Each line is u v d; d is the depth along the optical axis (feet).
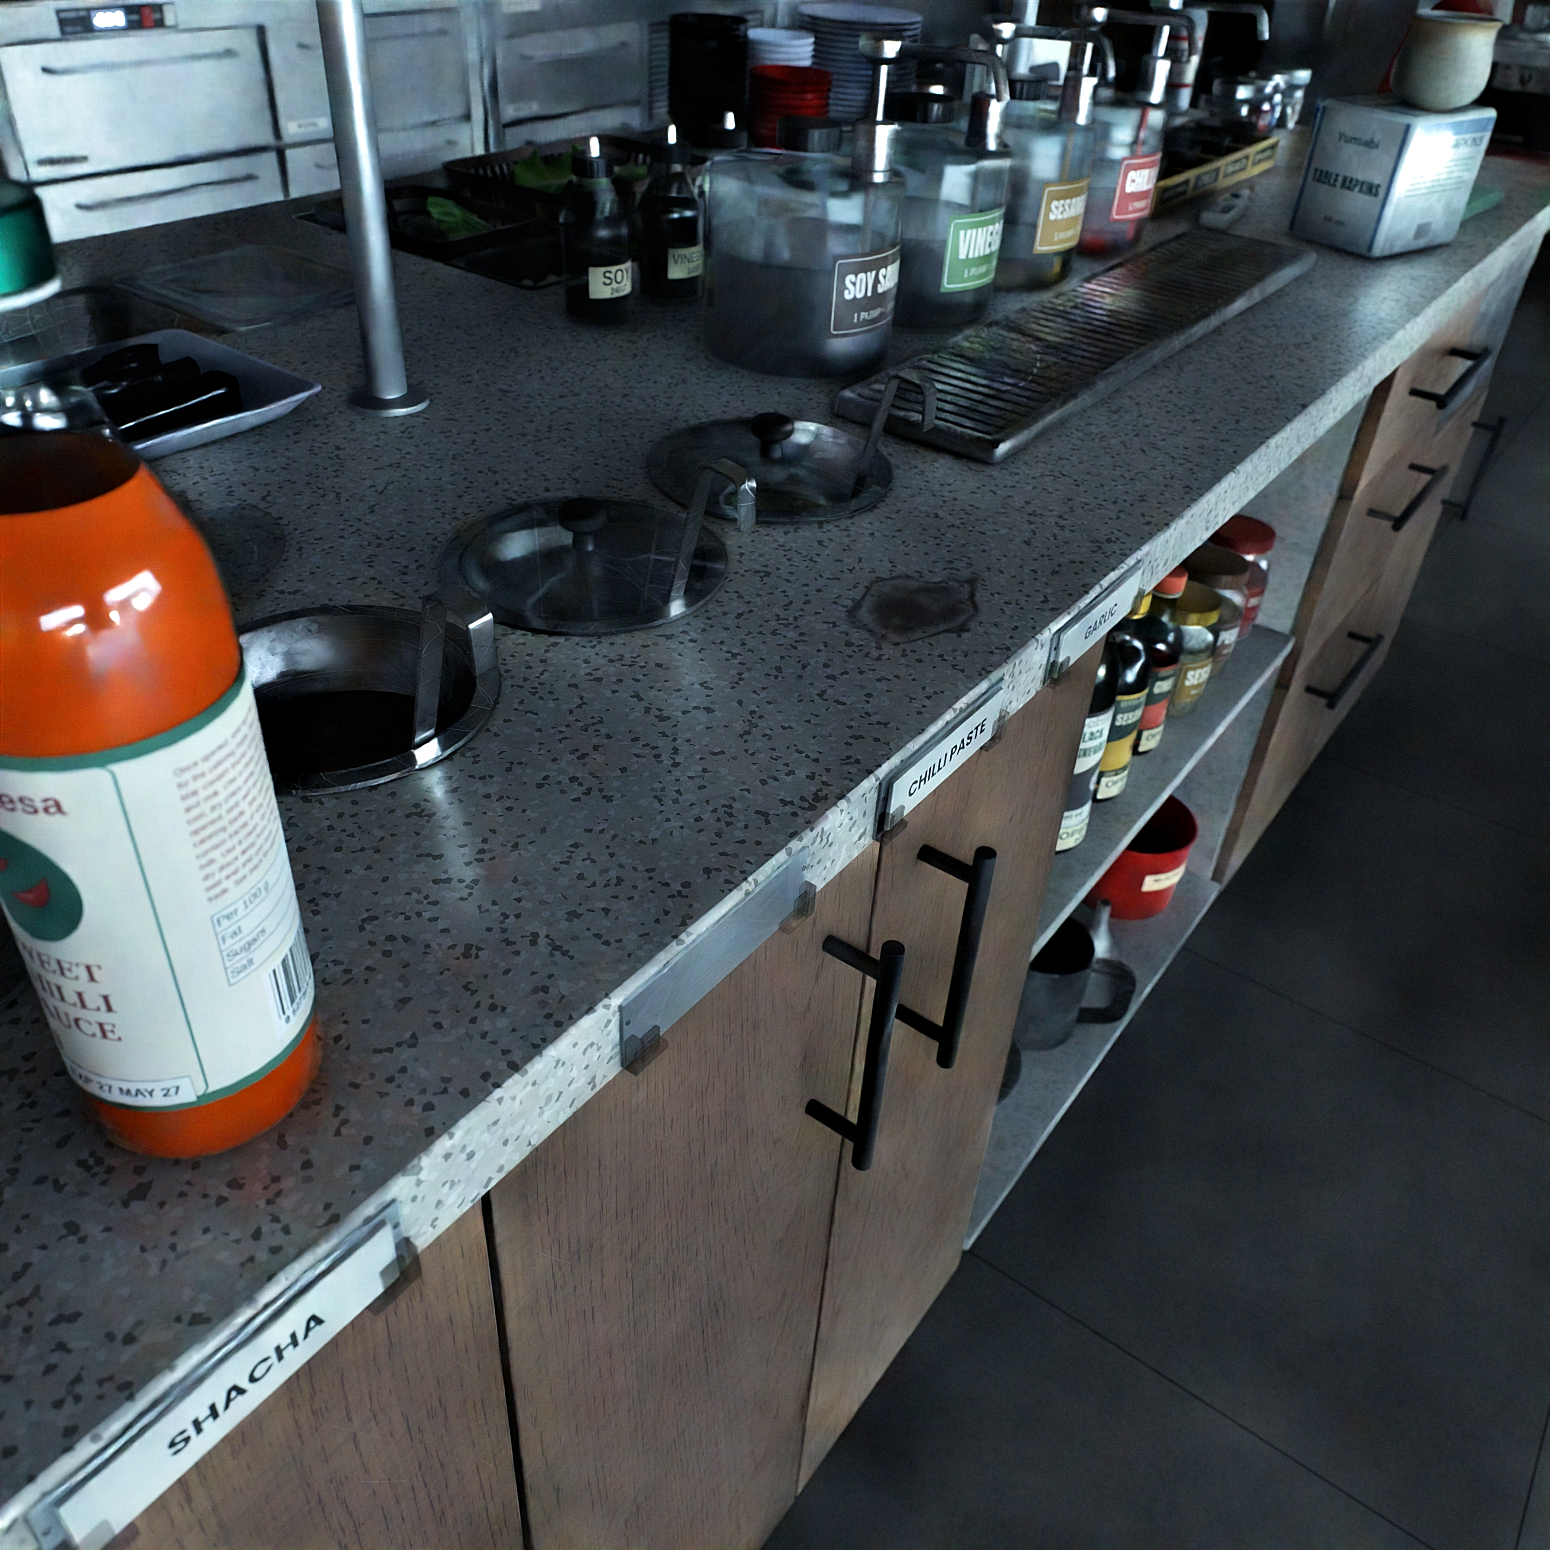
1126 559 2.544
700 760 1.935
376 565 2.366
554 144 4.934
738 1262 2.458
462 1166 1.409
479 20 12.992
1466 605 8.798
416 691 1.832
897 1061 2.790
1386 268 4.400
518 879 1.702
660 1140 1.959
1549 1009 5.753
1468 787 7.086
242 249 3.889
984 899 2.348
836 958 2.176
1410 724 7.565
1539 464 10.905
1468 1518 3.981
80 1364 1.158
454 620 2.224
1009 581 2.445
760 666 2.156
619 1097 1.795
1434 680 7.981
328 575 2.326
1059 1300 4.491
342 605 2.225
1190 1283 4.571
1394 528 4.898
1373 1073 5.398
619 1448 2.324
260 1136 1.360
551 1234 1.788
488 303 3.606
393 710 2.220
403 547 2.427
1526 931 6.162
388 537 2.456
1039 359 3.317
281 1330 1.230
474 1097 1.415
